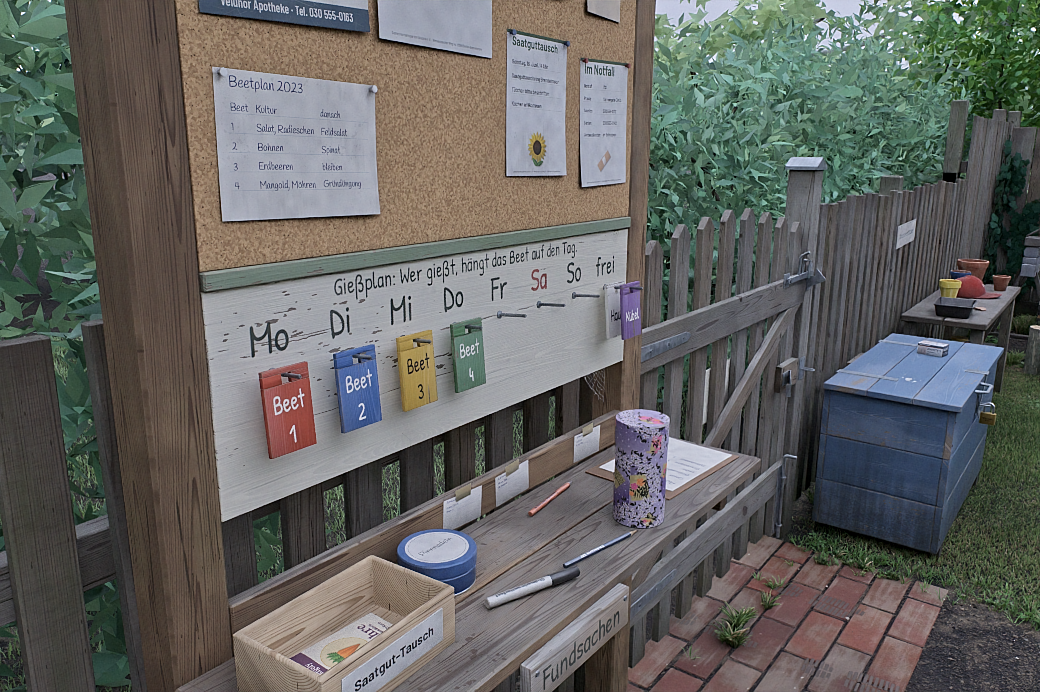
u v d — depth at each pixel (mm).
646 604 2059
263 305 859
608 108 1343
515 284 1210
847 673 2179
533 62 1165
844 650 2278
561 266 1302
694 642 2315
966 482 3096
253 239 837
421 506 1126
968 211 5334
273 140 838
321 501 1173
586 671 1715
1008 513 3112
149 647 862
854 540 2916
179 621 831
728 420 2328
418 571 993
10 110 1390
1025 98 10316
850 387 2776
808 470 3204
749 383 2421
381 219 975
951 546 2875
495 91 1109
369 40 920
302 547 1157
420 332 1026
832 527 2976
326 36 872
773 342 2539
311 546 1170
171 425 791
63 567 887
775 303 2501
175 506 808
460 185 1080
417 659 861
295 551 1148
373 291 982
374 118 942
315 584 974
